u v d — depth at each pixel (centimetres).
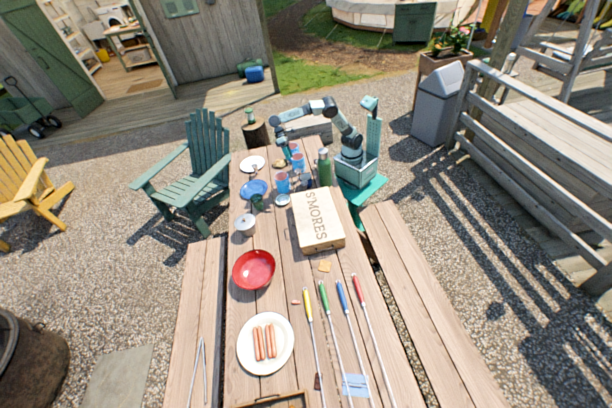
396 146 327.6
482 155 260.8
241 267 146.0
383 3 599.1
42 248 286.9
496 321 180.8
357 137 181.9
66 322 222.8
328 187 184.6
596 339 167.1
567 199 188.0
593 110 324.9
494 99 340.6
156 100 532.7
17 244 296.4
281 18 880.9
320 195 167.1
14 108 501.2
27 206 276.2
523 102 257.3
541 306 183.6
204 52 539.9
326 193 167.6
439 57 316.5
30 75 519.1
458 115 279.3
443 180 277.9
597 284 178.2
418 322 146.4
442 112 284.1
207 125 263.3
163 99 531.4
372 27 647.5
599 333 169.0
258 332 121.9
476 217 240.9
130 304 226.4
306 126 327.3
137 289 235.8
